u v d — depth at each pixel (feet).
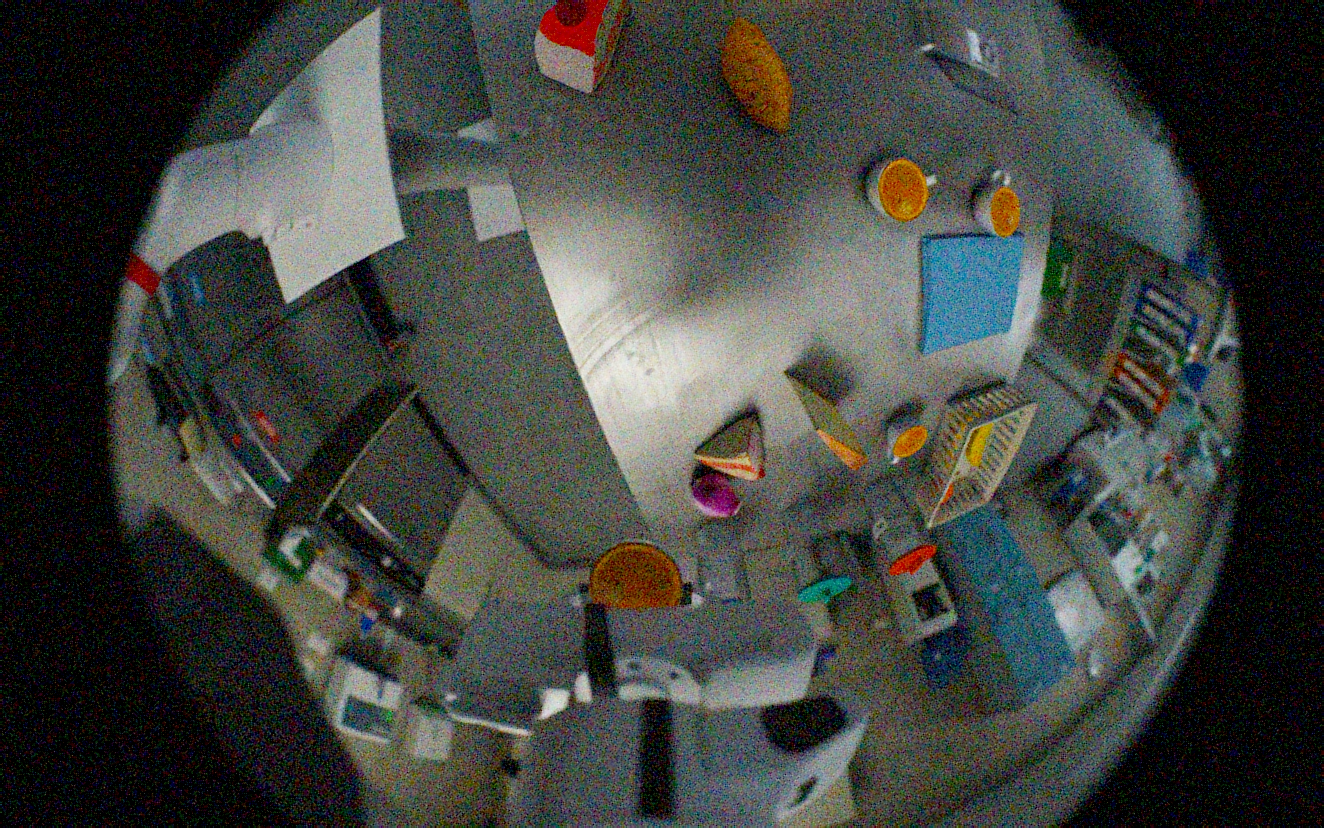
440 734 3.306
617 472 5.655
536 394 4.638
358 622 3.234
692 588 0.725
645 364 1.274
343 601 3.117
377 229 0.837
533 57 0.569
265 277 1.450
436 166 1.315
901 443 1.390
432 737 3.097
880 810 2.425
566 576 7.095
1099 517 4.357
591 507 6.265
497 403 4.709
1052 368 4.416
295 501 2.536
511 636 0.452
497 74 0.584
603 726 0.226
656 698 0.269
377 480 3.295
